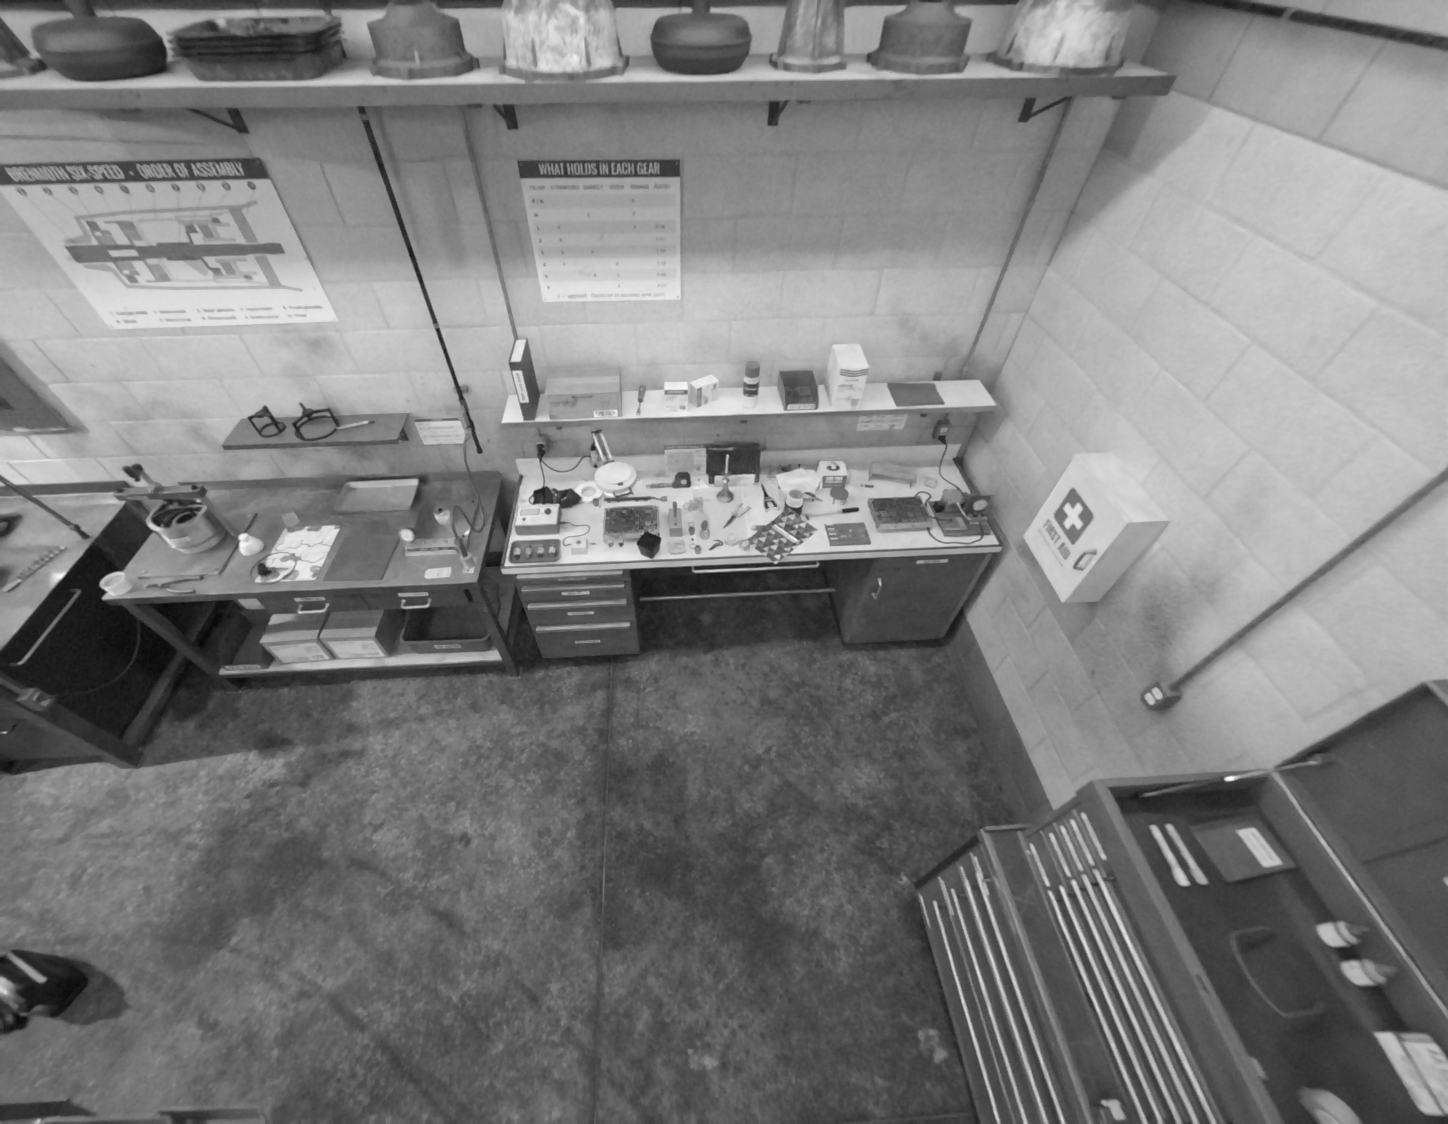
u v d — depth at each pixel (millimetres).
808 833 2724
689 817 2771
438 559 2668
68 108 1454
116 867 2626
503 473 3037
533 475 3025
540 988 2337
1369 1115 1133
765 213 2171
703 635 3452
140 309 2293
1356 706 1370
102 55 1432
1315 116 1401
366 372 2558
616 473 2433
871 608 3036
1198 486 1752
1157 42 1826
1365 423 1331
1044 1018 1580
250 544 2661
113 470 2871
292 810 2790
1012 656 2751
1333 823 1395
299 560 2661
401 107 1870
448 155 1975
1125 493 1936
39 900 2539
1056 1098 1496
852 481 2997
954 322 2546
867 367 2415
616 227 2172
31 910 2514
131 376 2506
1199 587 1764
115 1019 2271
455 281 2289
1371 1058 1188
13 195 1983
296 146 1931
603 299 2373
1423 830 1205
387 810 2791
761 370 2667
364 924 2482
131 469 2322
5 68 1496
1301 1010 1239
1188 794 1537
